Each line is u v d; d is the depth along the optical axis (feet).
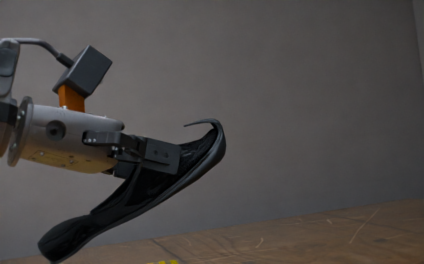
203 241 4.961
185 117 5.867
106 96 5.741
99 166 2.809
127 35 5.789
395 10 6.277
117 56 5.768
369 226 4.694
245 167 5.959
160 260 4.416
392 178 6.226
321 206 6.085
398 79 6.264
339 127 6.138
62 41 5.682
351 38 6.184
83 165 2.809
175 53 5.865
